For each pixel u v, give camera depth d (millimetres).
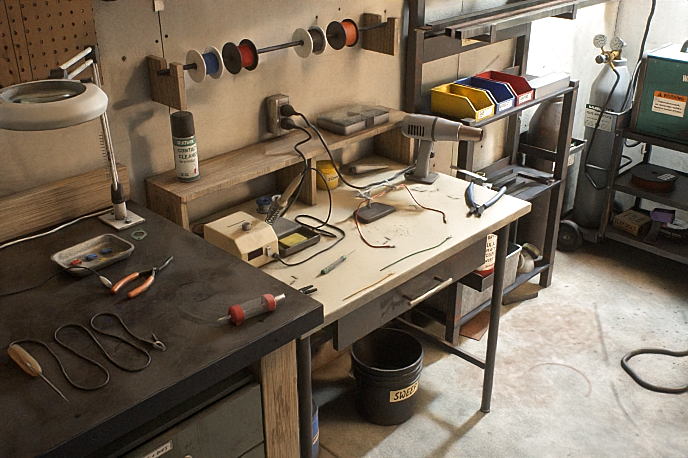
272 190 2243
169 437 1306
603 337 2875
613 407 2511
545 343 2839
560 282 3244
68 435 1098
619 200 3785
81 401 1166
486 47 2813
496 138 3069
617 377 2655
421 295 1897
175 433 1315
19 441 1088
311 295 1710
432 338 2560
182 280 1497
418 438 2379
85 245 1599
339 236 1975
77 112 1106
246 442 1461
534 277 3282
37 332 1335
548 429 2415
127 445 1269
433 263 1885
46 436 1097
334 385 2616
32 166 1682
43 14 1569
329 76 2266
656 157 3578
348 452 2323
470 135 2186
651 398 2553
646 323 2960
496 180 2971
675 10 3304
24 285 1481
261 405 1470
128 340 1312
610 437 2383
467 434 2395
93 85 1189
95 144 1777
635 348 2811
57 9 1587
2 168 1635
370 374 2335
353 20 2265
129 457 1263
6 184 1653
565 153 2931
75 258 1577
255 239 1795
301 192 2161
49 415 1138
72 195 1729
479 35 2353
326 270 1797
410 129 2240
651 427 2424
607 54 3144
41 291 1460
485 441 2366
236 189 2139
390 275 1791
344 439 2375
